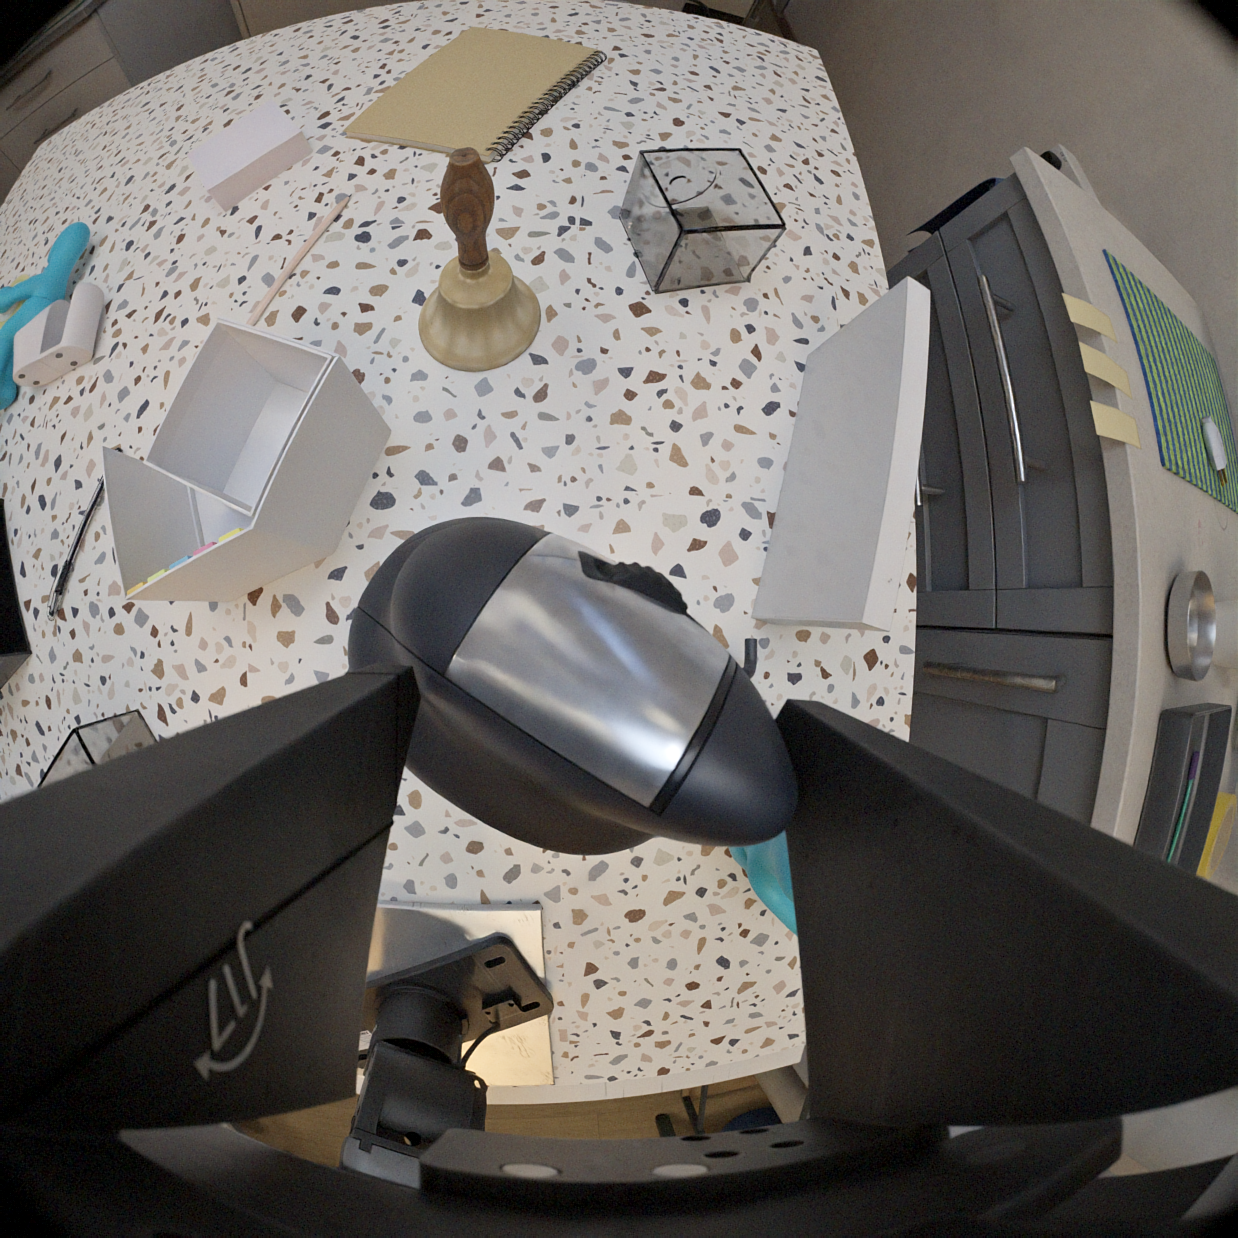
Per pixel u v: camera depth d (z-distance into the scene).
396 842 0.317
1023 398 0.385
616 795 0.077
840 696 0.375
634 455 0.340
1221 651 0.294
